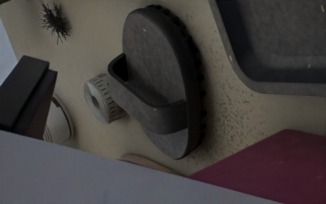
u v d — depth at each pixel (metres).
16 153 0.077
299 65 0.523
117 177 0.078
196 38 0.632
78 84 0.887
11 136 0.081
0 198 0.068
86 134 0.934
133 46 0.678
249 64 0.555
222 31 0.551
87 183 0.075
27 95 0.129
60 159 0.079
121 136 0.848
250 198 0.083
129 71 0.706
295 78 0.513
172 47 0.624
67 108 0.950
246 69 0.554
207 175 0.529
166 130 0.652
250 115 0.614
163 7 0.654
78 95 0.902
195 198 0.079
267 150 0.541
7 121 0.117
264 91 0.540
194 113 0.652
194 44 0.638
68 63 0.885
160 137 0.711
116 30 0.747
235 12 0.549
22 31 0.966
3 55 2.220
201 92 0.651
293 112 0.564
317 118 0.544
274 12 0.526
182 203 0.077
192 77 0.637
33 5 0.898
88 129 0.922
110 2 0.732
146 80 0.685
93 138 0.921
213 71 0.632
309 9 0.495
